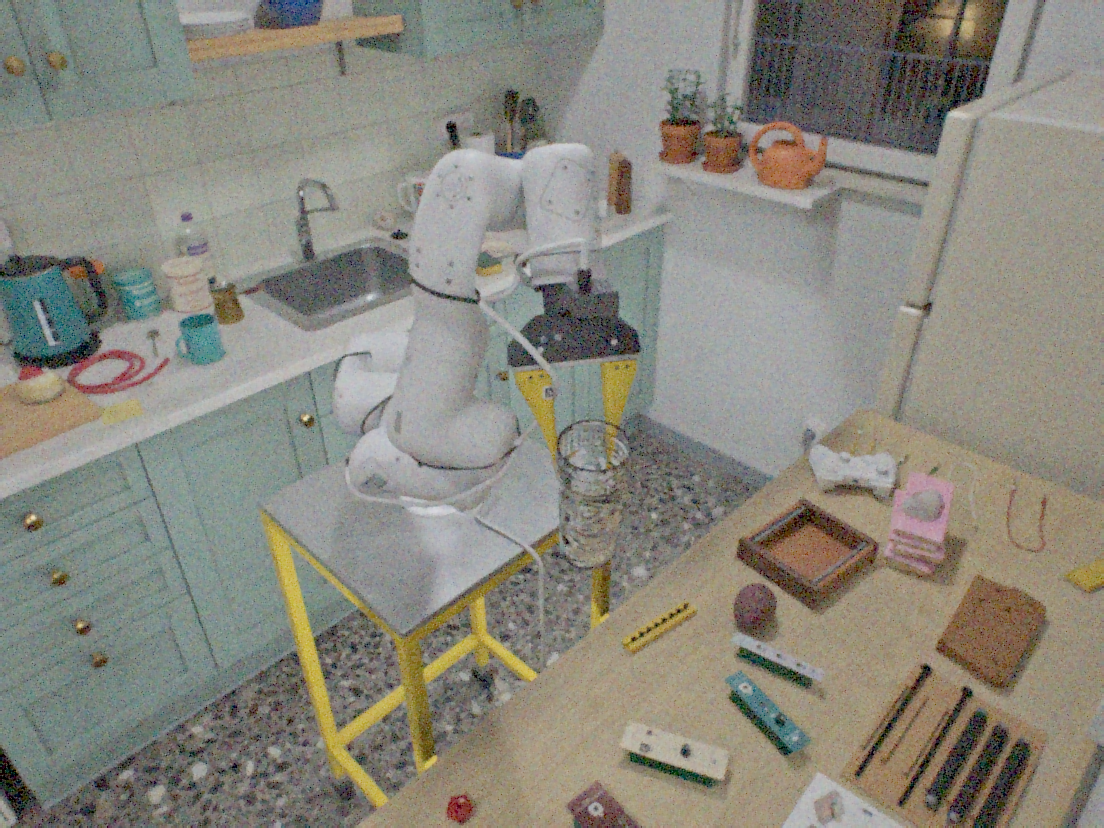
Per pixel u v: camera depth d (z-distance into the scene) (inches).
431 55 82.34
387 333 48.40
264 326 76.66
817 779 38.30
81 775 74.65
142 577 68.73
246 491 73.06
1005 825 36.29
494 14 86.37
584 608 92.66
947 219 57.30
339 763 68.29
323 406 75.27
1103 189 49.74
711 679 43.30
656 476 113.34
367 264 94.74
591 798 36.65
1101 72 63.89
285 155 88.36
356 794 73.92
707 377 109.81
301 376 72.20
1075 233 51.77
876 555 50.26
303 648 61.84
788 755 39.42
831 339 93.67
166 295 83.12
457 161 29.15
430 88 98.49
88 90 61.72
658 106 97.85
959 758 38.32
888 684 42.82
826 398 97.43
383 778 75.22
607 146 106.07
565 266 30.28
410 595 46.97
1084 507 54.67
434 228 29.76
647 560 99.13
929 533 48.20
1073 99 56.10
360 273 94.76
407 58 94.63
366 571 48.71
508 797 37.84
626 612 47.44
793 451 104.31
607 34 98.95
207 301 79.95
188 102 79.06
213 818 72.23
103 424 62.70
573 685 43.13
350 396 44.03
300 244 88.74
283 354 71.86
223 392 66.49
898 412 66.46
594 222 30.60
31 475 57.76
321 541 51.06
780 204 91.38
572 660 44.54
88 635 66.80
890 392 65.71
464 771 39.01
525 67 107.98
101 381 68.39
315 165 91.40
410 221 100.76
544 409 31.83
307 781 75.10
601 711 41.73
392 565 49.11
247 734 79.45
